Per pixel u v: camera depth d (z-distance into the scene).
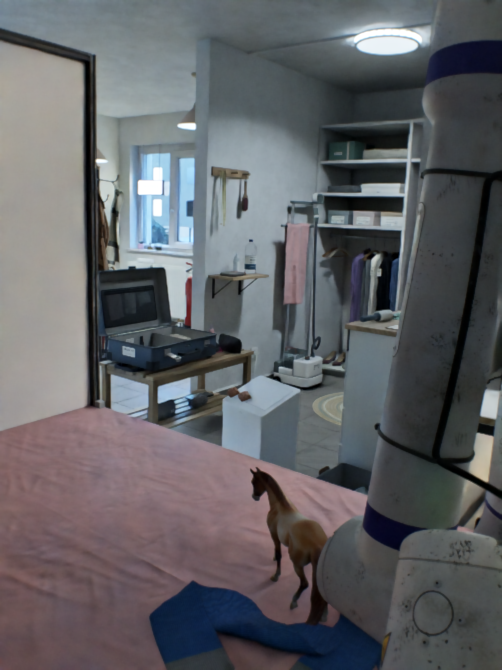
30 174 1.374
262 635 0.736
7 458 1.259
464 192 0.486
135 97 5.913
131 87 5.435
